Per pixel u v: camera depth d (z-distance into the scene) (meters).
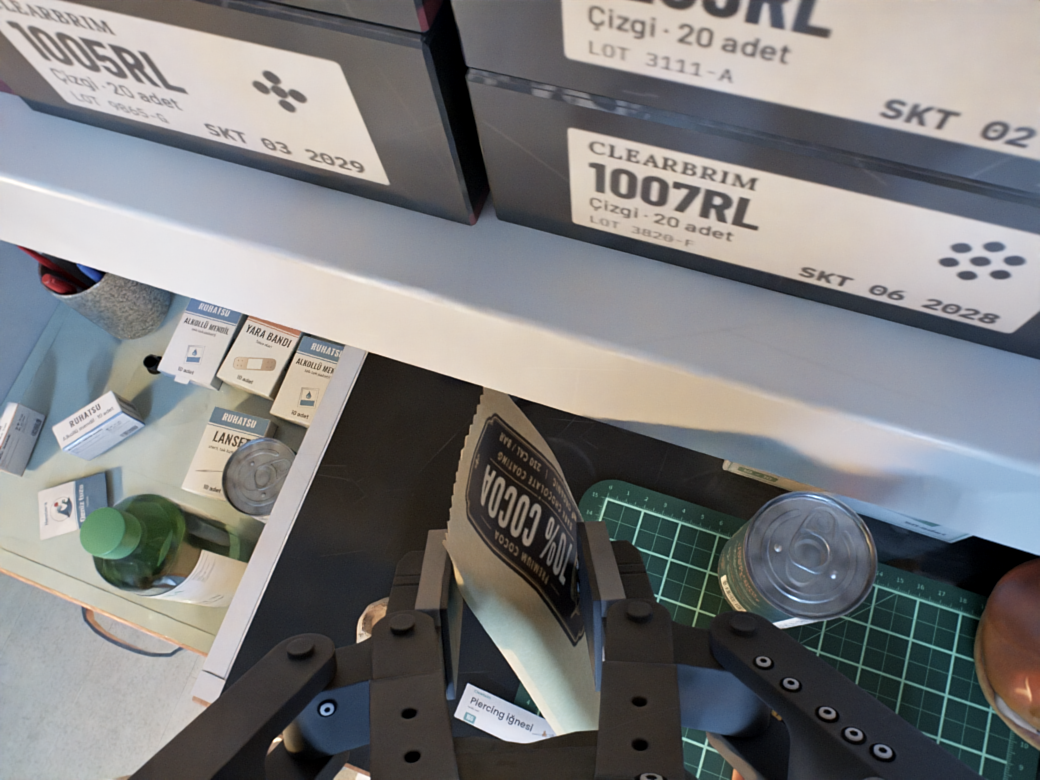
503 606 0.165
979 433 0.118
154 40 0.119
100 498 0.767
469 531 0.166
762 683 0.130
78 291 0.747
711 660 0.142
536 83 0.103
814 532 0.411
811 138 0.094
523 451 0.196
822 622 0.488
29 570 0.757
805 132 0.093
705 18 0.083
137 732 1.435
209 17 0.108
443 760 0.109
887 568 0.495
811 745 0.121
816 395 0.123
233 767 0.120
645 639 0.141
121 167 0.152
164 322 0.836
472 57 0.102
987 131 0.084
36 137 0.157
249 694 0.133
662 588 0.505
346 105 0.117
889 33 0.077
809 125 0.092
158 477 0.777
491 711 0.488
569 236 0.135
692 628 0.152
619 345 0.129
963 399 0.120
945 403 0.120
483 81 0.105
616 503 0.527
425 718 0.118
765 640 0.139
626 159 0.110
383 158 0.128
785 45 0.083
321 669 0.139
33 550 0.765
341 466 0.559
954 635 0.478
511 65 0.101
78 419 0.754
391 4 0.094
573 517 0.204
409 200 0.138
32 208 0.166
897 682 0.473
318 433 0.576
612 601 0.156
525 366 0.151
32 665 1.497
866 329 0.125
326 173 0.139
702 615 0.497
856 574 0.403
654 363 0.128
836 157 0.095
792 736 0.125
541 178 0.122
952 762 0.110
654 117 0.100
